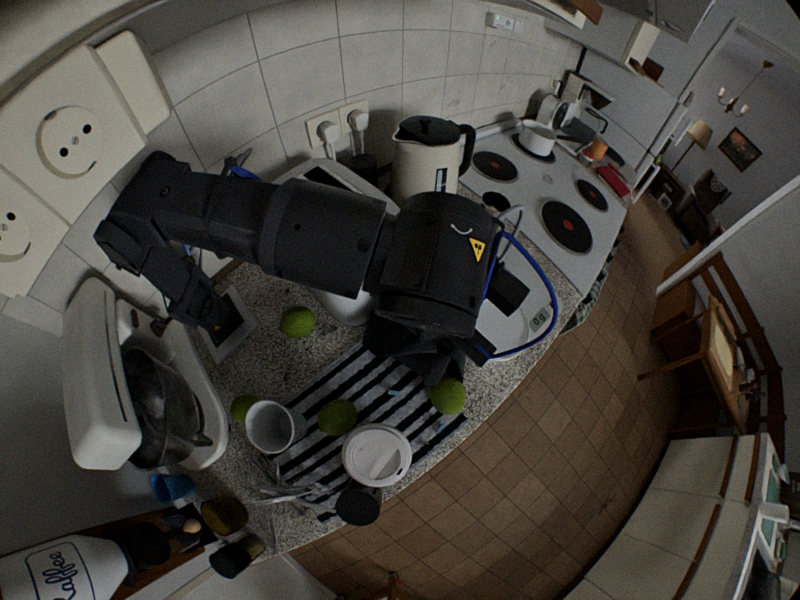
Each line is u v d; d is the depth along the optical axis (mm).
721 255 674
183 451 281
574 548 783
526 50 488
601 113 784
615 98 601
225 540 295
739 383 435
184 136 257
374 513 249
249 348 482
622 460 1012
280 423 416
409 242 129
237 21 152
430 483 1115
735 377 462
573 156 773
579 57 624
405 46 356
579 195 668
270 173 452
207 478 362
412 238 129
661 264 1663
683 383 1081
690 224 1676
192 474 360
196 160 309
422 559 903
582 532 832
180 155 277
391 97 473
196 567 192
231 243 127
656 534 433
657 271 1624
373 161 488
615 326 1418
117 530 114
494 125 763
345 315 439
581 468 1054
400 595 641
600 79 625
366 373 461
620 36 222
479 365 260
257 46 212
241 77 245
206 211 116
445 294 125
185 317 339
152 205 109
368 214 124
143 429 306
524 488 1057
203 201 120
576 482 1018
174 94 185
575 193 670
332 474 387
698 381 908
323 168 410
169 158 137
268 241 119
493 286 249
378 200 135
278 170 460
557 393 1271
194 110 235
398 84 448
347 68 349
